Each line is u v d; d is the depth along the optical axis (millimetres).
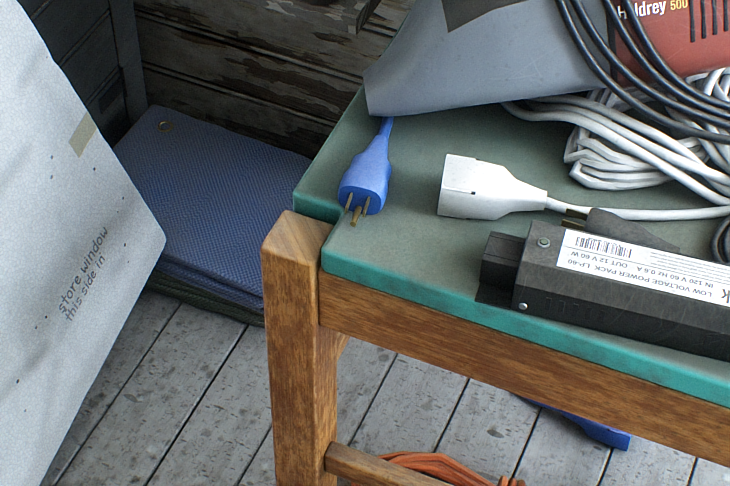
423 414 1353
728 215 917
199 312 1441
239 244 1404
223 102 1595
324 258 901
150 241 1362
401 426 1343
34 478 1243
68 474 1296
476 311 874
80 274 1257
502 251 861
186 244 1403
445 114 990
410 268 884
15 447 1207
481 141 971
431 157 958
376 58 1436
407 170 948
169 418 1344
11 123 1124
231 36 1508
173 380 1377
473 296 869
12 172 1137
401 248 896
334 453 1109
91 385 1371
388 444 1327
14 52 1112
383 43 1416
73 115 1204
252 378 1381
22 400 1205
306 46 1468
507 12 885
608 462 1318
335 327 957
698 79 962
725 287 824
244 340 1415
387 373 1390
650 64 895
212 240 1407
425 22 916
